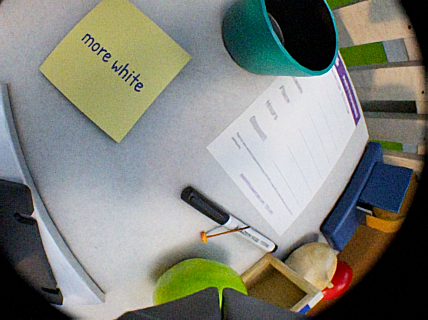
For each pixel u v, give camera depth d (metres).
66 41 0.117
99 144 0.136
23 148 0.116
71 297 0.110
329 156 0.217
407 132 0.242
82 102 0.124
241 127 0.171
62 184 0.127
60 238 0.120
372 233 0.237
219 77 0.163
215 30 0.161
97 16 0.123
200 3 0.156
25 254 0.093
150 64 0.137
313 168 0.206
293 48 0.169
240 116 0.170
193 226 0.161
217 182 0.166
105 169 0.138
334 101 0.216
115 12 0.127
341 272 0.191
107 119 0.129
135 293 0.145
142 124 0.145
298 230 0.208
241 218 0.177
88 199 0.133
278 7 0.160
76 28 0.119
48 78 0.115
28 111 0.117
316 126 0.204
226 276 0.123
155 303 0.110
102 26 0.125
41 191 0.120
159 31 0.138
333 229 0.202
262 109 0.177
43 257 0.100
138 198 0.146
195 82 0.157
